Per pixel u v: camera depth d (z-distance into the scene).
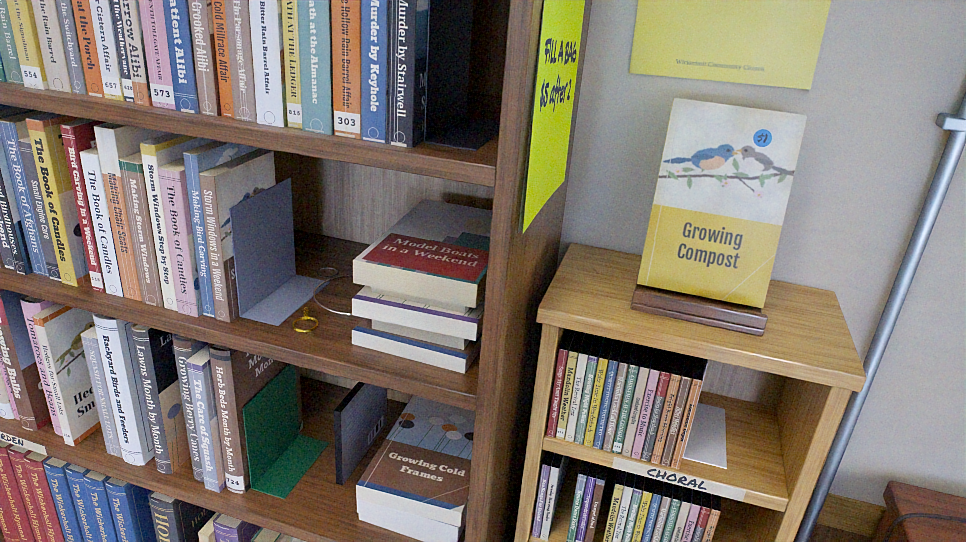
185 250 0.733
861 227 0.783
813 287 0.827
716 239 0.733
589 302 0.745
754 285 0.729
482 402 0.670
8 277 0.819
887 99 0.722
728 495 0.761
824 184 0.776
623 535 0.838
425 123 0.612
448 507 0.801
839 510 0.935
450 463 0.870
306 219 1.004
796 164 0.777
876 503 0.920
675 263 0.748
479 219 0.820
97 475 0.986
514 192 0.571
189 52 0.631
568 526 0.905
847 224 0.786
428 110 0.612
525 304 0.731
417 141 0.611
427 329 0.698
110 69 0.671
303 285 0.854
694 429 0.840
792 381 0.836
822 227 0.796
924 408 0.846
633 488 0.821
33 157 0.752
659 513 0.807
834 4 0.702
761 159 0.712
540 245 0.751
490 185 0.577
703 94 0.776
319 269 0.895
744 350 0.676
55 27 0.671
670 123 0.732
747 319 0.700
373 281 0.696
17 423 0.974
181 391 0.841
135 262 0.767
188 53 0.632
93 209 0.755
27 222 0.800
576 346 0.764
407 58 0.570
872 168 0.754
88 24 0.659
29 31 0.677
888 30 0.697
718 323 0.711
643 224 0.860
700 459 0.790
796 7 0.711
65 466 0.993
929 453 0.868
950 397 0.831
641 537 0.843
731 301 0.737
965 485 0.871
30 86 0.705
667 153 0.736
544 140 0.638
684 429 0.750
